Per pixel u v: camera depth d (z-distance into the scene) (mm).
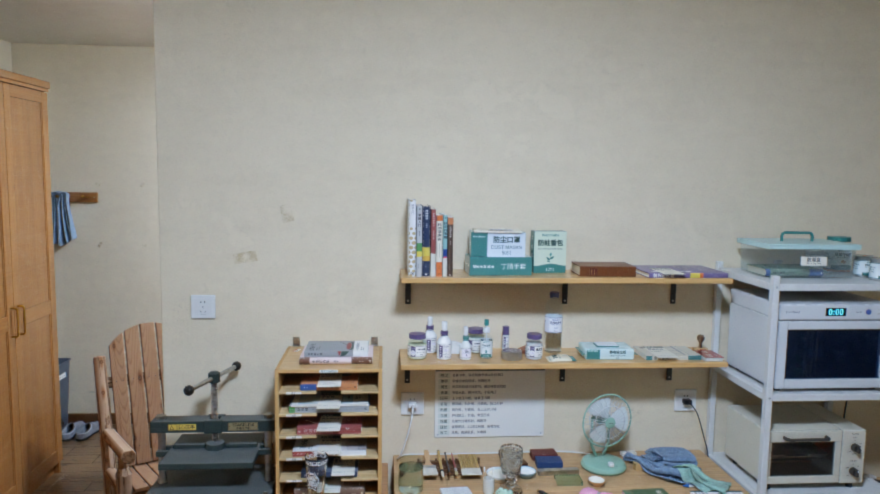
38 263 3773
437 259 2314
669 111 2519
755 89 2536
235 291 2462
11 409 3502
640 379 2617
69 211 4637
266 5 2369
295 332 2494
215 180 2417
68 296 4756
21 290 3598
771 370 2228
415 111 2447
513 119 2477
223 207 2428
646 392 2625
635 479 2387
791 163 2576
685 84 2513
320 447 2259
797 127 2564
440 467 2390
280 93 2403
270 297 2474
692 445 2662
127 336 3712
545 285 2550
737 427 2495
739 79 2527
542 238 2432
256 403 2510
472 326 2520
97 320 4789
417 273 2311
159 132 2385
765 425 2246
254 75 2390
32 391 3716
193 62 2370
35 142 3733
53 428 3955
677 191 2553
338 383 2216
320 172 2442
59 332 4777
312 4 2381
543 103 2480
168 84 2371
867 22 2543
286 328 2490
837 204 2607
